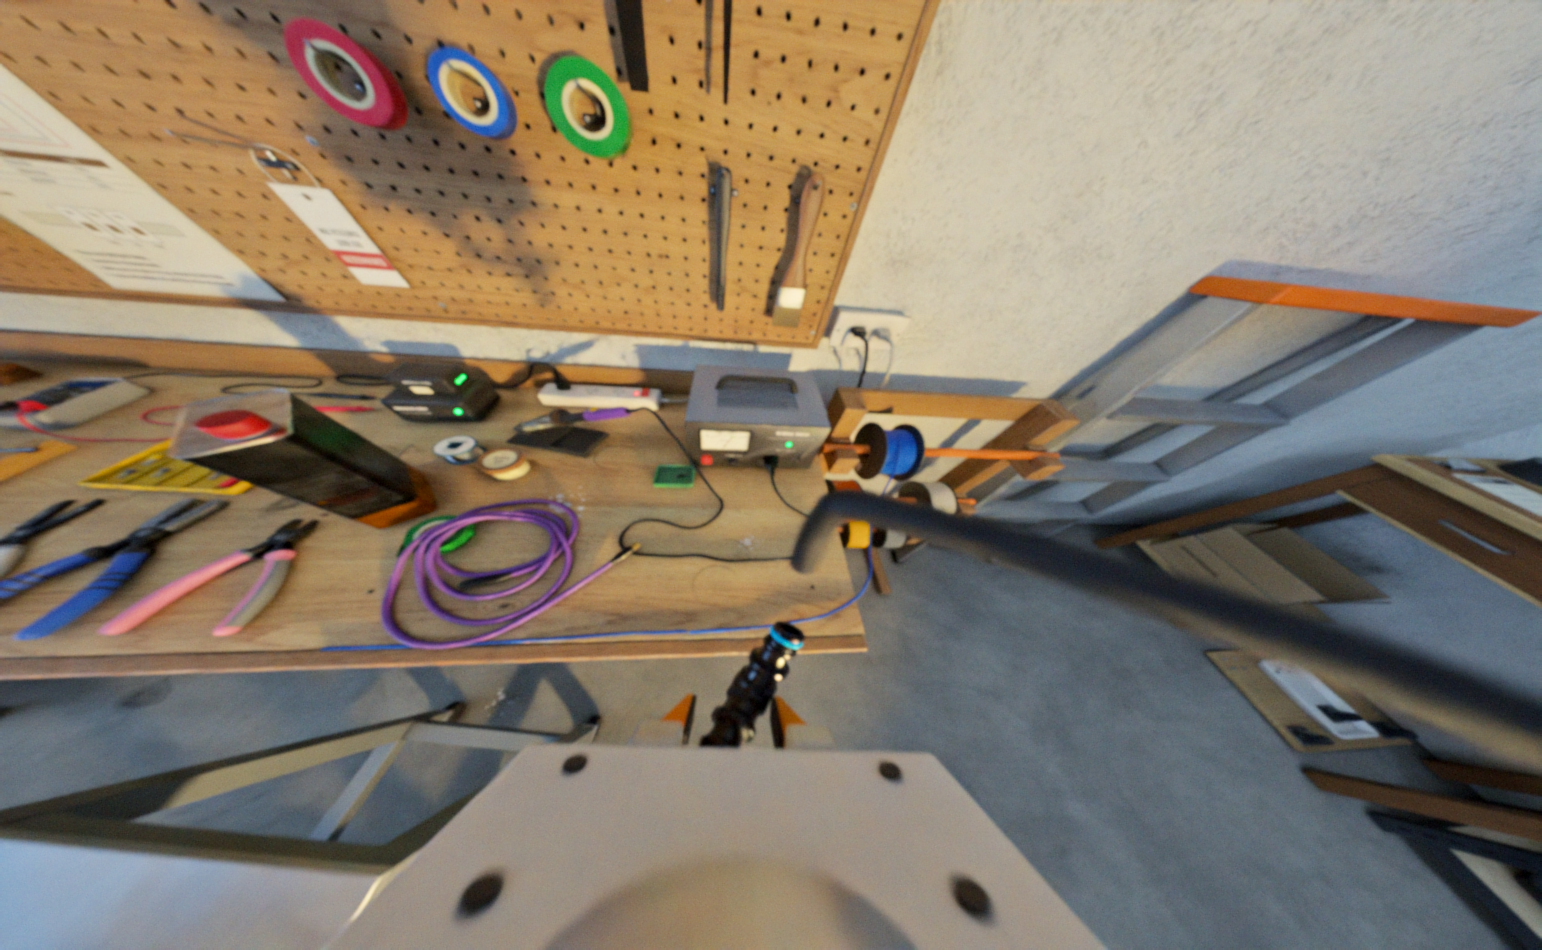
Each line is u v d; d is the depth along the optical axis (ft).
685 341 1.894
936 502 2.519
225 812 2.298
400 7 0.859
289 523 1.243
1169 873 2.519
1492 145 1.212
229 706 2.694
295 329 1.759
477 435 1.742
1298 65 1.028
